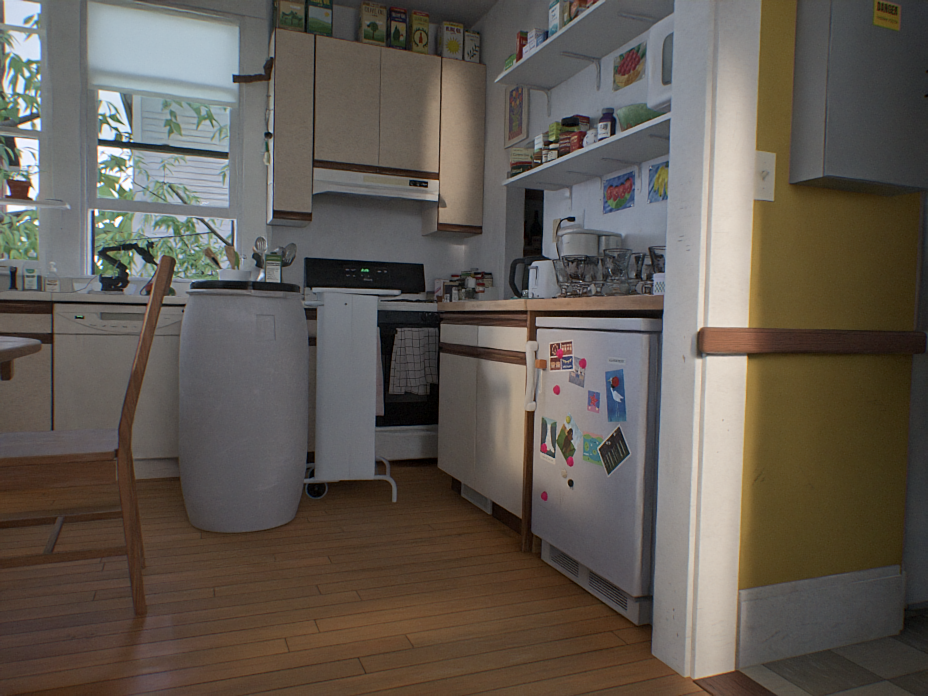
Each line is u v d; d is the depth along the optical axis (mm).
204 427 2597
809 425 1770
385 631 1853
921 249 3458
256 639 1790
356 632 1844
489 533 2724
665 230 2703
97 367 3298
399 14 4142
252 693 1535
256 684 1573
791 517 1761
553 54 3093
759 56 1652
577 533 2131
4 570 2219
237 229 4144
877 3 1647
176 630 1830
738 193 1620
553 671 1663
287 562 2352
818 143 1625
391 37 4132
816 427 1779
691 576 1640
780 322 1717
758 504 1717
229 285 2601
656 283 1874
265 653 1718
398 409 3847
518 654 1744
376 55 4051
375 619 1925
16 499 3046
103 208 3888
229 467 2594
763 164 1666
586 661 1716
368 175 4069
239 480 2605
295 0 3914
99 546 2466
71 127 3755
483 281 4183
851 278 1802
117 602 1997
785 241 1710
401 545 2556
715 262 1604
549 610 2013
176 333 3418
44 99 3800
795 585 1762
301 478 2820
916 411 1986
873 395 1853
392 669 1654
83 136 3795
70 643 1745
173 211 4024
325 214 4308
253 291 2601
